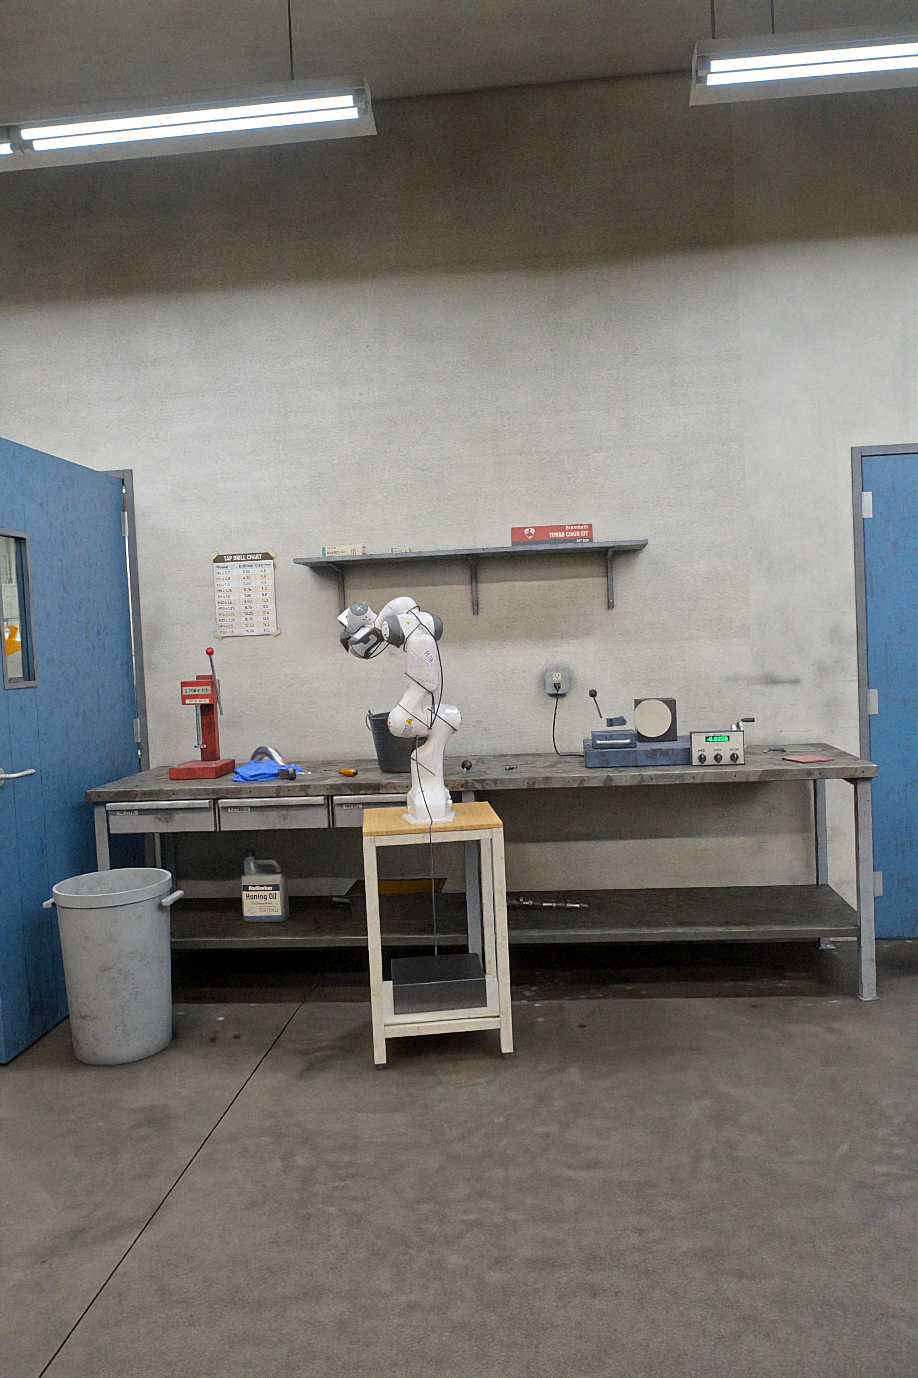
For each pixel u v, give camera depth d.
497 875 3.240
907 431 4.175
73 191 4.451
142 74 4.024
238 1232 2.356
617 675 4.334
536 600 4.351
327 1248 2.278
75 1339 2.004
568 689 4.313
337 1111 2.949
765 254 4.192
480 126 4.274
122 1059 3.353
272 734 4.487
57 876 3.771
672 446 4.266
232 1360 1.927
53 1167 2.691
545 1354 1.907
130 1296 2.134
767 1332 1.937
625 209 4.236
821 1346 1.891
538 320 4.292
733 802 4.315
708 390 4.241
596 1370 1.859
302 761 4.456
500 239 4.290
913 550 4.196
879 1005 3.562
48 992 3.668
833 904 3.931
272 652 4.469
